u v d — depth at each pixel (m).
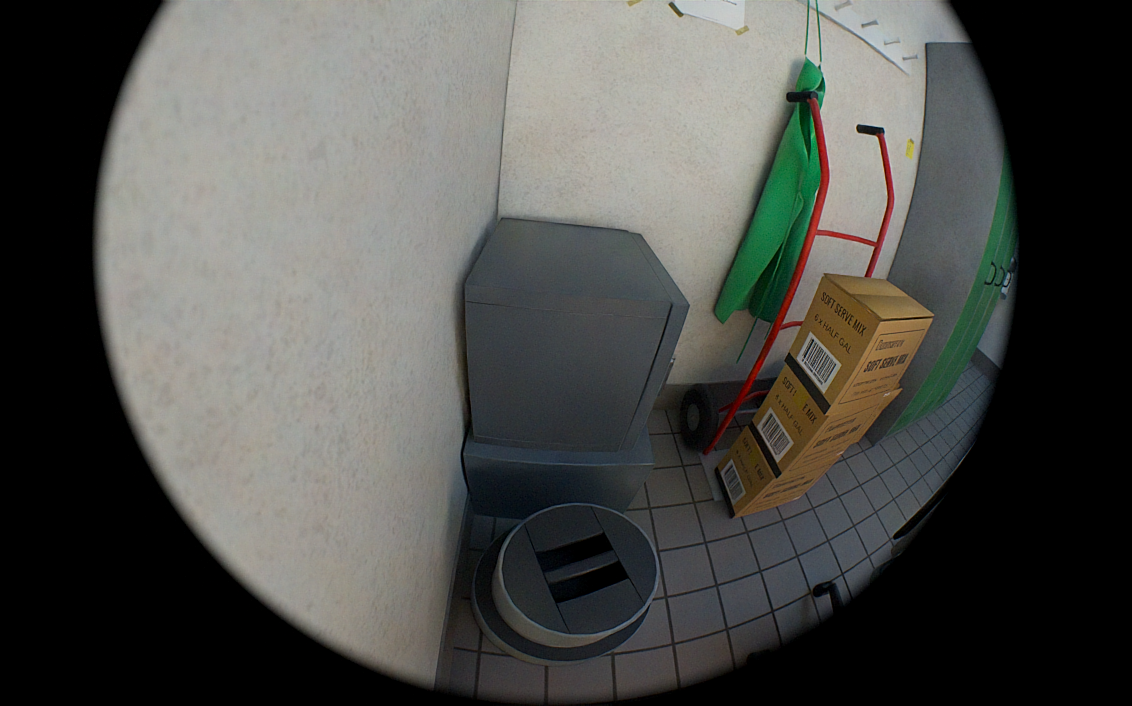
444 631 0.295
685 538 0.645
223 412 0.081
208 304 0.082
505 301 0.475
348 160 0.189
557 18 0.701
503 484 0.621
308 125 0.140
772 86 0.742
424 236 0.360
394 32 0.206
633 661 0.292
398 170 0.271
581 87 0.768
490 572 0.430
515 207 0.884
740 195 0.864
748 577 0.473
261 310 0.117
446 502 0.461
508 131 0.810
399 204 0.284
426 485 0.364
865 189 0.838
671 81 0.756
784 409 0.643
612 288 0.502
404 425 0.308
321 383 0.167
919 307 0.444
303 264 0.153
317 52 0.129
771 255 0.793
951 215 0.605
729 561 0.542
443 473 0.456
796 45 0.685
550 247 0.637
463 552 0.534
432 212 0.379
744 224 0.896
